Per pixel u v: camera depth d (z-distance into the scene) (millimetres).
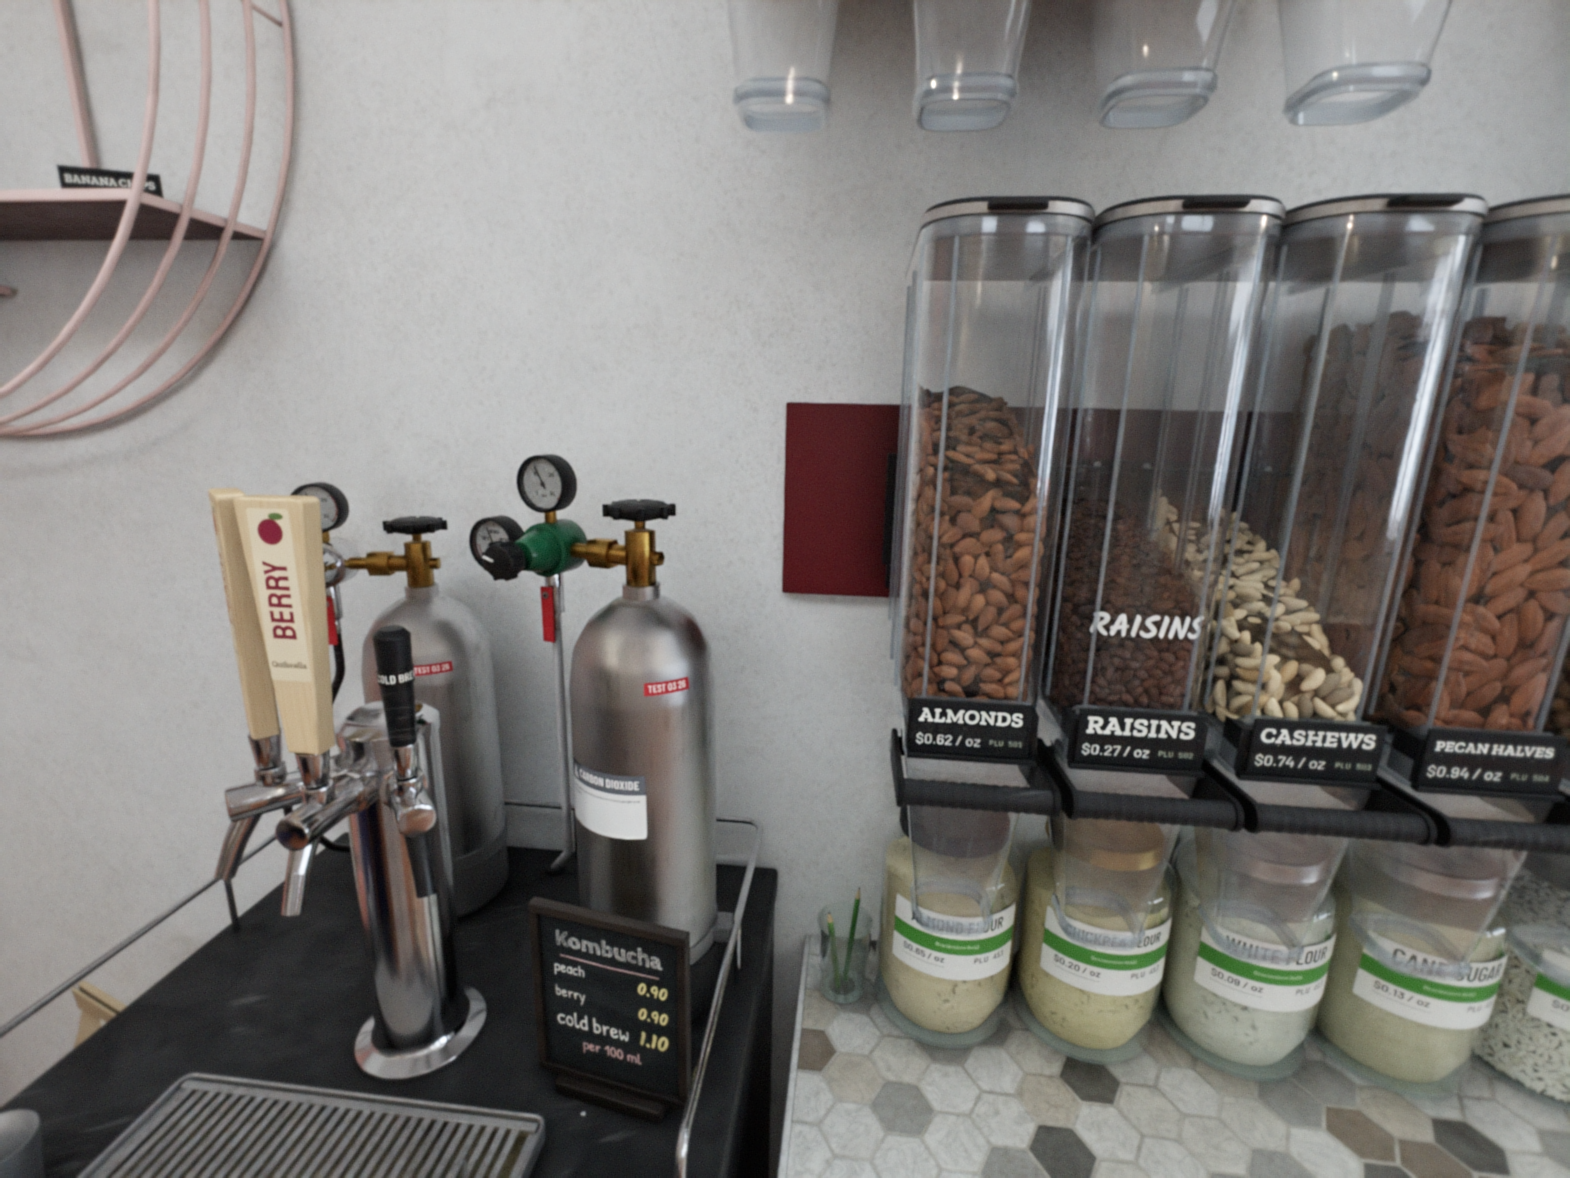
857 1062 789
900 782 529
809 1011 855
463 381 860
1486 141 699
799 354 812
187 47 807
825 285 793
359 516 914
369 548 923
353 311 855
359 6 778
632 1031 602
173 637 984
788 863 963
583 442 862
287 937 802
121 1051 657
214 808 1043
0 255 886
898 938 809
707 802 671
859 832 941
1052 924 785
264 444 906
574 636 921
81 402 919
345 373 873
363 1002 717
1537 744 517
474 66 780
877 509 823
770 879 920
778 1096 1053
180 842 1064
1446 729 523
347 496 910
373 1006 645
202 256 859
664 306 816
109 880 1095
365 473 900
